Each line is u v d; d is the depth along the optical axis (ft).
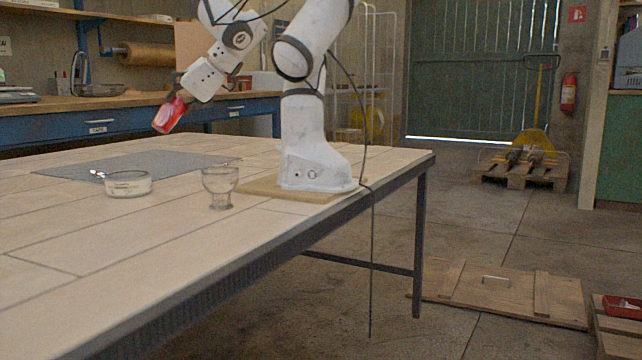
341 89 16.693
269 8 15.082
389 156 5.772
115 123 7.557
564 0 19.950
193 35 9.549
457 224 10.802
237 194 3.976
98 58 9.977
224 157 5.643
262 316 6.733
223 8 4.112
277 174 4.533
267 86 12.743
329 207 3.623
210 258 2.603
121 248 2.754
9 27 8.384
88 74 9.656
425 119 24.851
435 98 24.392
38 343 1.787
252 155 5.858
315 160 3.904
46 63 9.025
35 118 6.437
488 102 23.196
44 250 2.725
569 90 19.964
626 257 8.859
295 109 3.905
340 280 7.897
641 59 11.269
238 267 2.507
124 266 2.498
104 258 2.606
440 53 23.753
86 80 9.631
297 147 3.961
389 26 23.726
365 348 5.947
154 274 2.398
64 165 5.241
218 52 4.407
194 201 3.761
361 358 5.738
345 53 20.164
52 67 9.135
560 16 20.980
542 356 5.773
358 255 8.977
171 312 2.090
